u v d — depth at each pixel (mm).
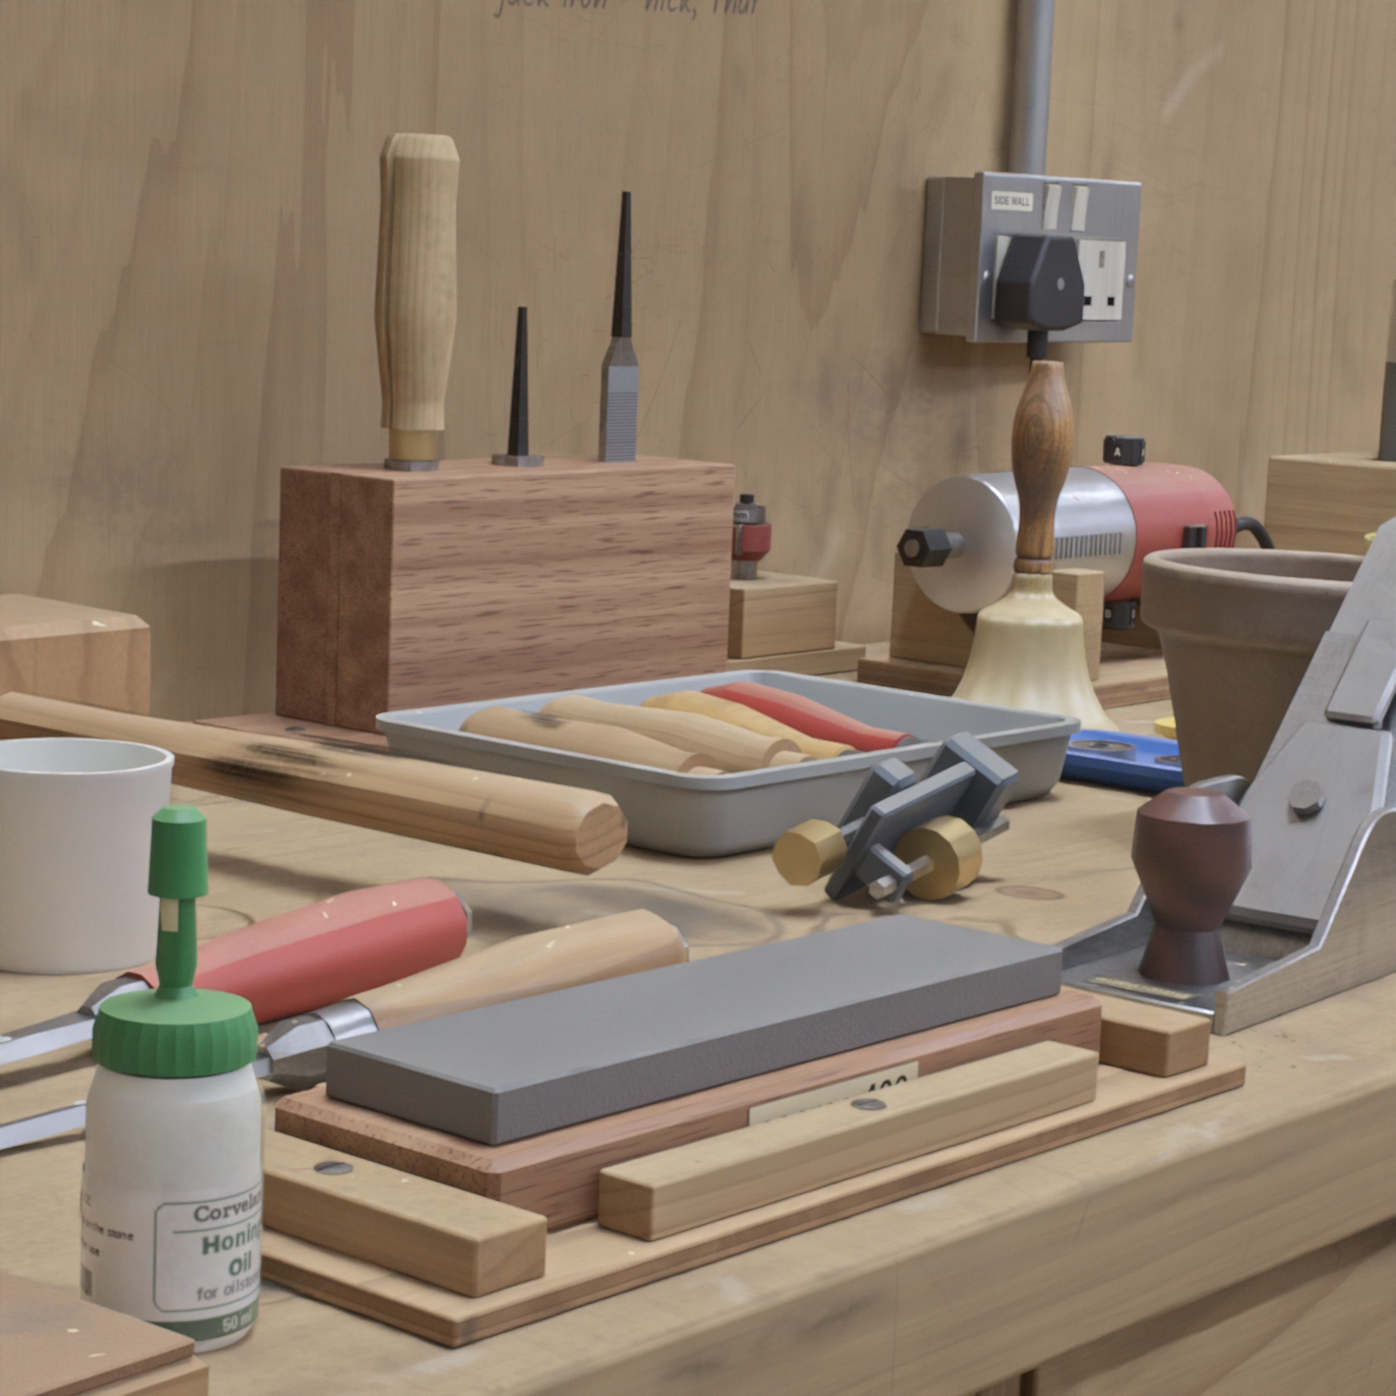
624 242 1324
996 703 1327
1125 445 1531
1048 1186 708
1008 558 1430
